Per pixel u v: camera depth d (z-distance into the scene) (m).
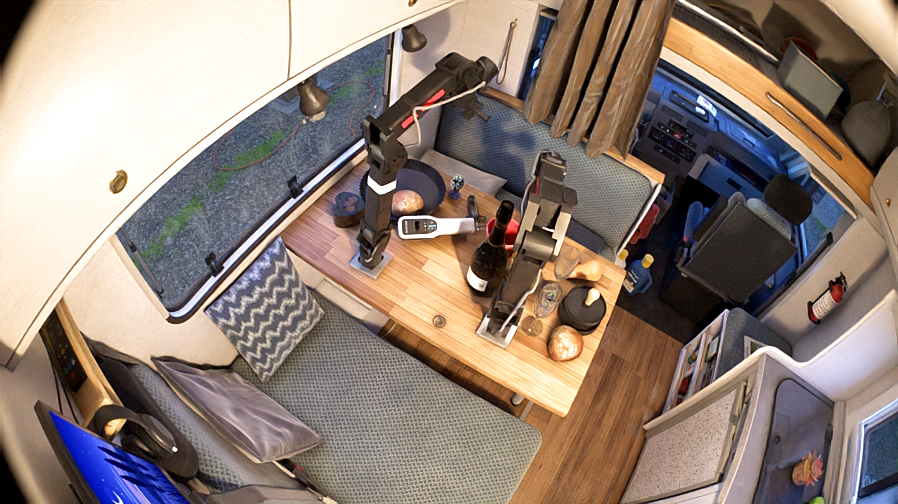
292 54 0.515
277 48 0.478
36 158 0.204
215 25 0.357
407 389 1.282
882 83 1.095
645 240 2.616
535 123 1.551
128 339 0.740
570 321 1.175
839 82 1.336
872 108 0.890
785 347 1.602
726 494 0.827
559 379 1.077
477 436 1.225
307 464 1.082
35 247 0.235
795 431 0.938
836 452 0.861
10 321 0.210
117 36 0.241
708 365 1.816
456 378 1.799
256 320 1.108
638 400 1.950
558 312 1.190
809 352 1.453
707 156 2.401
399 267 1.211
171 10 0.288
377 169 0.935
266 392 1.186
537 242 0.808
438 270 1.225
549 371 1.088
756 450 0.911
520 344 1.124
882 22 0.176
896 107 0.980
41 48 0.157
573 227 1.716
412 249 1.254
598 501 1.617
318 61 0.587
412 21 0.750
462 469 1.158
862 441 0.750
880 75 1.148
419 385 1.296
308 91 0.695
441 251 1.265
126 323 0.721
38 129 0.194
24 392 0.227
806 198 1.273
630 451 1.780
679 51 1.179
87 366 0.384
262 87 0.506
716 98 2.441
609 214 1.700
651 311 2.289
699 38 1.097
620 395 1.958
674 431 1.537
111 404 0.378
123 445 0.409
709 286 2.011
